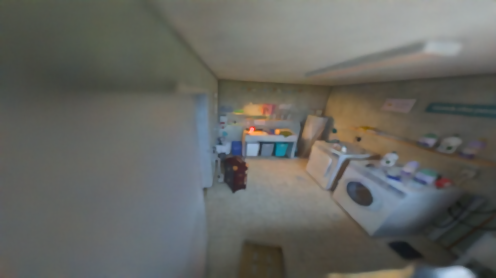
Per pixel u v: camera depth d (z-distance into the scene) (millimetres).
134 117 221
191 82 1047
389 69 1360
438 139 1659
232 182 2179
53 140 112
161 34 584
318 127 3333
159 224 312
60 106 117
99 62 313
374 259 1427
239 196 2223
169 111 382
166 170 358
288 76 2139
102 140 159
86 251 140
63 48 245
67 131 123
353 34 662
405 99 1970
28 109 98
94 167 149
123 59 382
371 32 635
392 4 445
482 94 1377
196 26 653
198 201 906
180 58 808
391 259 1434
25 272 100
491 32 588
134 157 220
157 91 564
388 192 1479
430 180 1384
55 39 234
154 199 289
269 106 3211
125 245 198
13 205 90
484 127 1362
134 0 419
